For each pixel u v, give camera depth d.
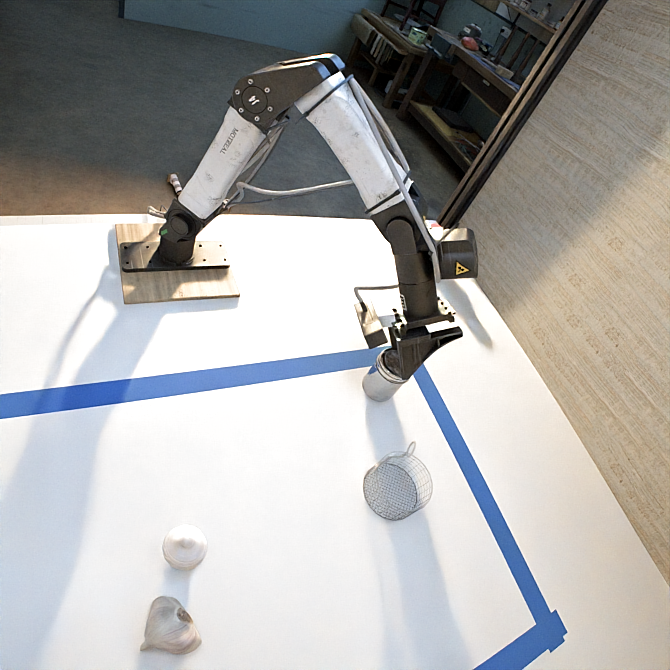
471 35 3.294
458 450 0.760
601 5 0.727
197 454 0.596
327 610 0.522
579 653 0.587
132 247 0.762
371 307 0.702
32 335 0.608
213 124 2.648
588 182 0.823
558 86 0.845
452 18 3.873
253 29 3.870
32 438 0.522
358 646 0.505
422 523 0.648
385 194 0.559
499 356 0.968
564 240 0.891
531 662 0.557
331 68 0.511
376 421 0.739
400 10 4.152
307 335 0.805
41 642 0.397
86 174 1.960
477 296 1.085
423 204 0.602
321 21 4.015
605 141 0.777
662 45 0.658
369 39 3.914
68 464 0.521
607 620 0.638
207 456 0.599
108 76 2.631
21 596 0.415
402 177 0.571
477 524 0.678
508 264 1.032
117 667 0.408
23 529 0.455
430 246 0.576
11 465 0.492
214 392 0.666
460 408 0.826
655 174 0.704
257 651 0.465
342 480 0.649
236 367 0.708
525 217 0.972
